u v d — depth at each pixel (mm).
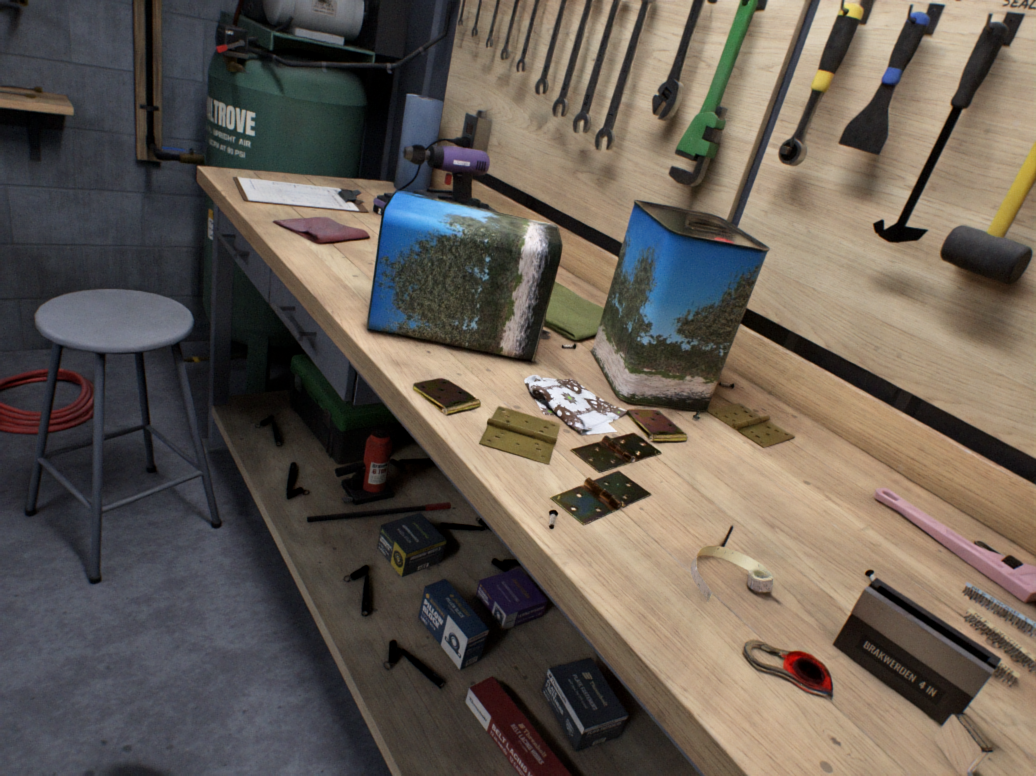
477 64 2027
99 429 1597
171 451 2224
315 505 1886
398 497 1997
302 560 1695
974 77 977
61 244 2450
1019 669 784
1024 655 807
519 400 1096
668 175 1499
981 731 686
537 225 1223
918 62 1079
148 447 2049
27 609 1600
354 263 1489
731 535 894
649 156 1537
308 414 2187
